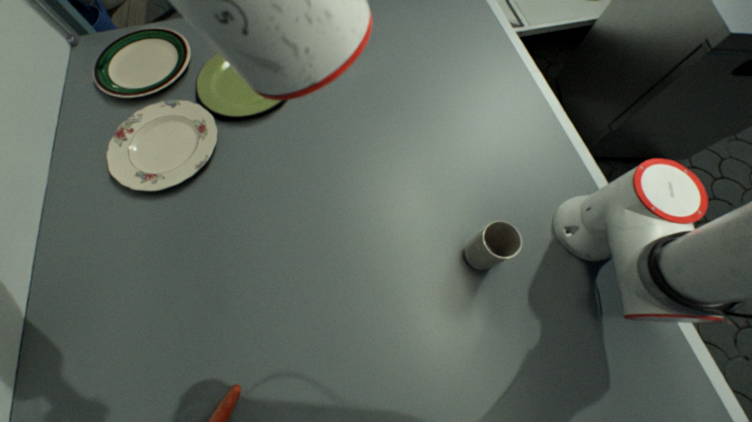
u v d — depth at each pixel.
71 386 0.547
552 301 0.613
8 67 0.674
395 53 0.869
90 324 0.588
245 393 0.547
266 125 0.770
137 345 0.575
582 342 0.584
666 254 0.392
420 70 0.846
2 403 0.522
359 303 0.608
